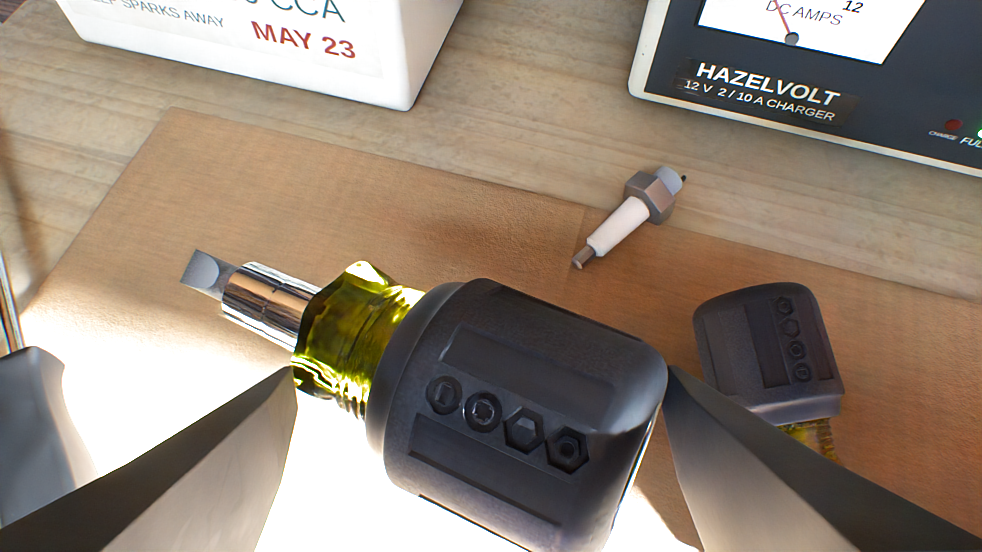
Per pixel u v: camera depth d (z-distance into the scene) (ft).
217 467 0.307
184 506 0.281
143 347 0.822
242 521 0.335
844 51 0.839
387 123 1.029
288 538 0.712
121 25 1.043
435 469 0.350
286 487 0.739
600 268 0.887
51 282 0.868
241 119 1.031
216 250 0.895
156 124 1.025
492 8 1.170
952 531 0.239
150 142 0.991
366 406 0.375
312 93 1.061
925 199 0.969
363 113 1.040
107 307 0.850
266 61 1.019
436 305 0.379
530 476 0.327
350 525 0.719
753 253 0.902
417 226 0.918
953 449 0.767
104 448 0.758
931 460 0.760
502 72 1.089
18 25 1.140
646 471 0.752
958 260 0.915
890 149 0.959
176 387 0.796
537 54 1.112
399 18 0.880
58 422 0.709
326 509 0.728
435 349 0.353
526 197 0.945
